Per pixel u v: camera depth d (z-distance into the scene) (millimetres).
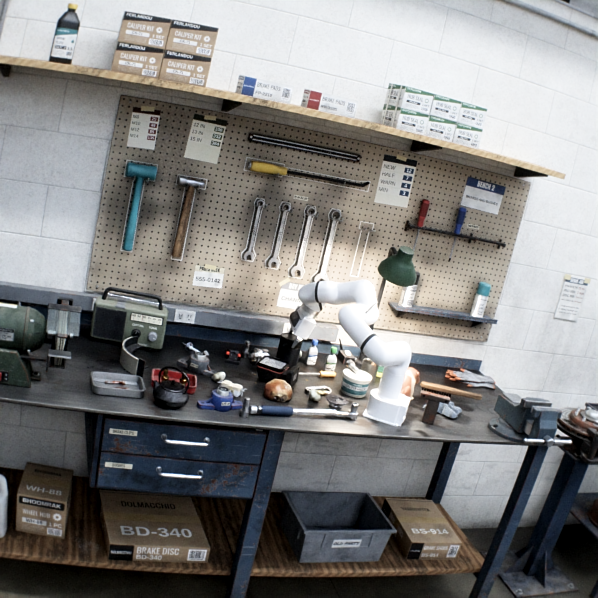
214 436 2466
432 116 2866
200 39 2542
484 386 3312
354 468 3547
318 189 3047
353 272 3204
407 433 2654
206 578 3014
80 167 2779
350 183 3043
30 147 2699
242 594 2724
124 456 2401
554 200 3391
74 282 2912
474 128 2935
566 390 3769
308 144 2964
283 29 2821
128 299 2972
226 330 3125
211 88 2697
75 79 2667
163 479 2466
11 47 2556
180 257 2980
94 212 2849
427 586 3287
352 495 3203
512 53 3105
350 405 2790
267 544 2980
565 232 3463
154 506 2918
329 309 3227
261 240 3050
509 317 3520
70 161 2761
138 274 2954
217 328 3138
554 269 3510
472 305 3381
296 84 2906
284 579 3133
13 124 2652
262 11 2776
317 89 2935
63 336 2184
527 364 3639
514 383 3653
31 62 2365
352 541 2932
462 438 2712
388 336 3370
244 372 2868
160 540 2704
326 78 2930
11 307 2266
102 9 2608
